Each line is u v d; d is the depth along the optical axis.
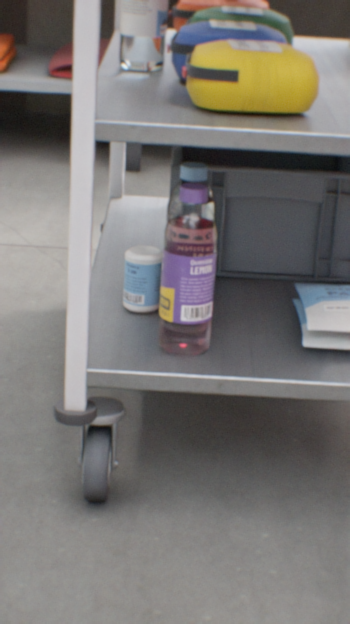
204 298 1.436
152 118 1.328
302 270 1.740
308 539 1.457
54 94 3.774
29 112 3.777
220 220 1.715
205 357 1.464
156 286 1.584
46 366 1.905
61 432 1.690
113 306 1.612
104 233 1.925
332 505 1.539
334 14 3.675
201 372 1.420
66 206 2.785
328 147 1.311
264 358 1.472
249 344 1.512
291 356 1.483
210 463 1.628
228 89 1.343
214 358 1.462
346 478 1.610
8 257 2.408
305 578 1.376
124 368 1.418
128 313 1.591
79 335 1.392
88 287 1.371
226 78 1.337
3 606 1.291
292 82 1.348
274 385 1.414
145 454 1.642
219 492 1.554
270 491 1.564
